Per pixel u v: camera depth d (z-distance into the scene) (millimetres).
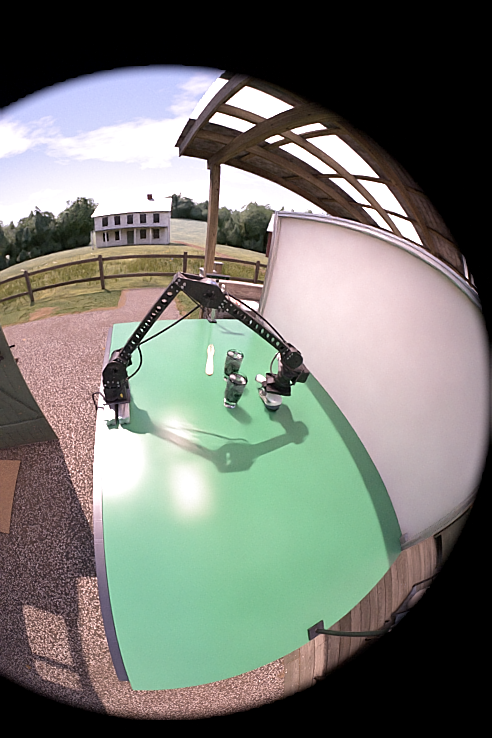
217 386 929
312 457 642
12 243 29419
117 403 783
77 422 1854
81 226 33422
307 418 787
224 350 1160
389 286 387
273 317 1336
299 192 1289
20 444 1579
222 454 675
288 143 443
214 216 1541
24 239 30339
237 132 555
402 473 383
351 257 536
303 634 160
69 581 847
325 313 839
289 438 714
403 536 236
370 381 612
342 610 167
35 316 3960
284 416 798
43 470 1458
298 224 782
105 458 656
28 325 3604
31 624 476
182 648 212
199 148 1020
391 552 233
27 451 1571
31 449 1591
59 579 841
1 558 822
